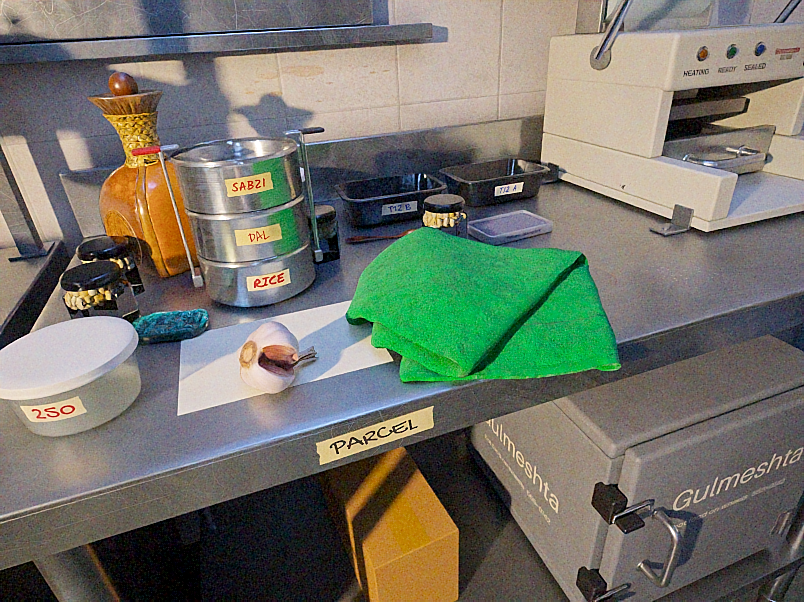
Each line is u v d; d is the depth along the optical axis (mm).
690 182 647
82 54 666
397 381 410
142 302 563
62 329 406
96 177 735
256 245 498
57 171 747
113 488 330
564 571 855
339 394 399
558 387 442
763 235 639
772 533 896
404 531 798
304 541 1007
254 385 393
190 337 485
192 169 463
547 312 455
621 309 494
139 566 796
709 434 674
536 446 856
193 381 425
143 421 383
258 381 382
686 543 793
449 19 846
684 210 661
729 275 546
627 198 755
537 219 701
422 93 885
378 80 849
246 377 393
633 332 456
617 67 718
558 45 825
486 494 1085
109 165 767
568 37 802
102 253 536
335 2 745
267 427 369
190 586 1167
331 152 837
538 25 904
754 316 498
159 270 602
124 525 346
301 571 951
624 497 672
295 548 994
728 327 491
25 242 704
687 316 476
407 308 438
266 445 358
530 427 862
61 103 713
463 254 522
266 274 515
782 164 790
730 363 798
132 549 782
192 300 560
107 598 412
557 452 794
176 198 589
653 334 455
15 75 682
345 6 752
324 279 591
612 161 768
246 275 510
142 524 351
